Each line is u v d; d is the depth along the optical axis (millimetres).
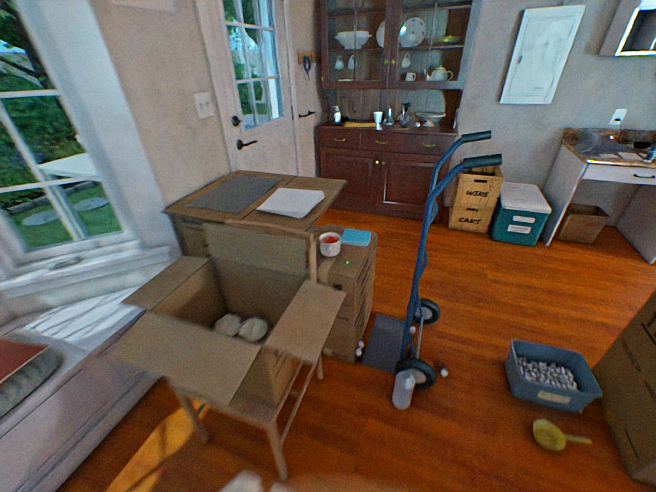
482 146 2735
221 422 1322
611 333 1677
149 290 981
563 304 1879
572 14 2027
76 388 1146
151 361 750
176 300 981
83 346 1170
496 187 2406
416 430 1271
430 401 1376
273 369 852
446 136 2408
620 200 2569
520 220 2346
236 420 1327
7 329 1257
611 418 1250
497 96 2497
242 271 1093
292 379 1013
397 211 2937
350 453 1204
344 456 1196
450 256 2360
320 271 1277
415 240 2579
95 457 1218
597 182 2561
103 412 1271
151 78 1211
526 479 1115
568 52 2133
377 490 506
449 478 1124
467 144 2772
